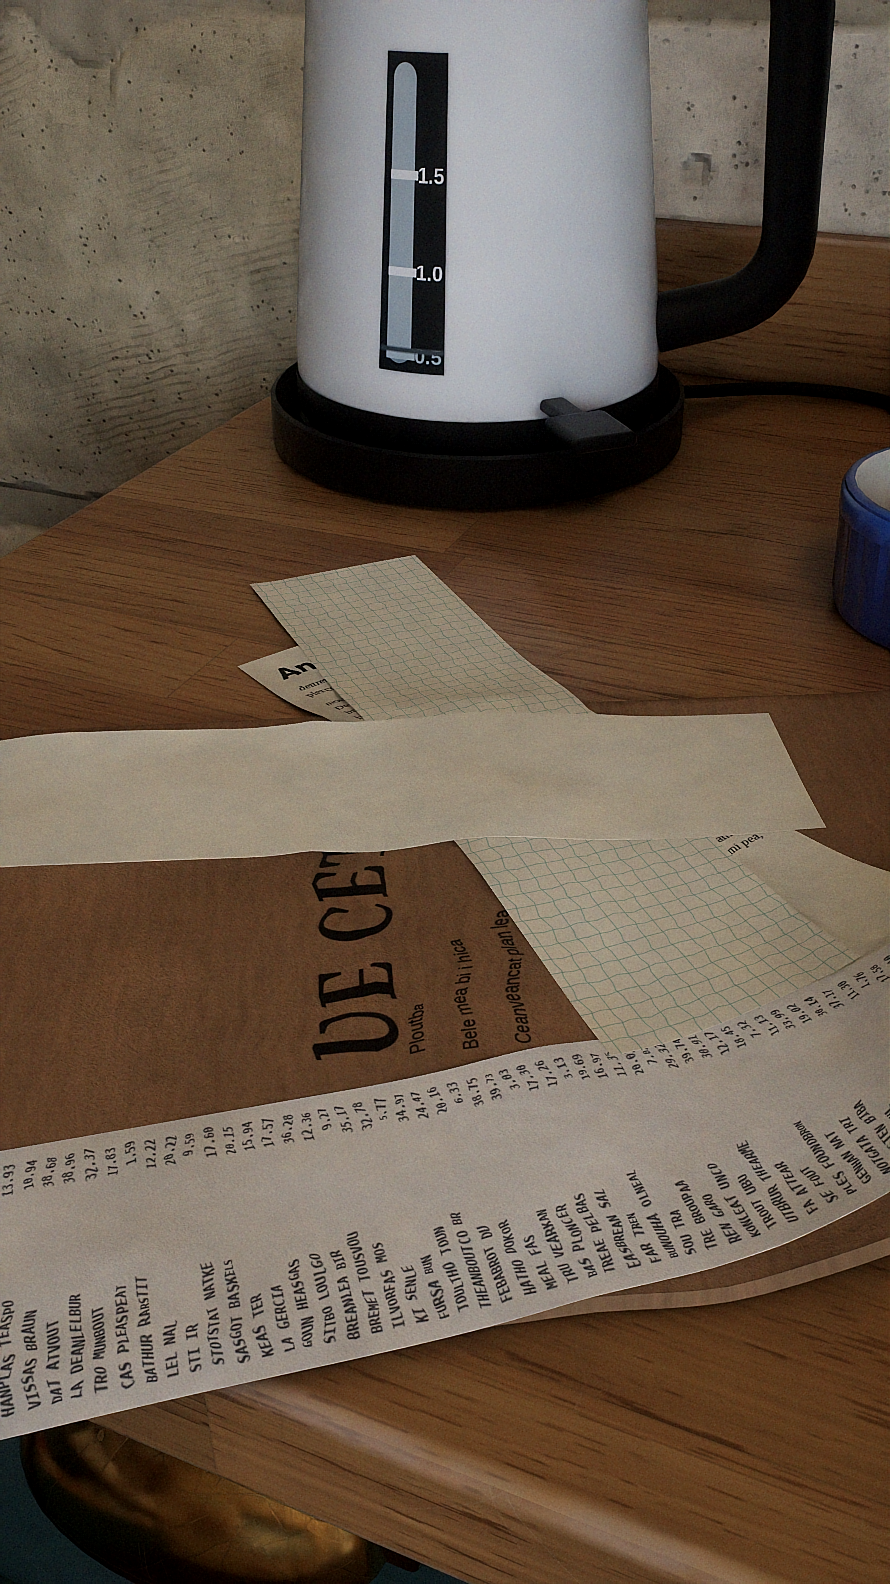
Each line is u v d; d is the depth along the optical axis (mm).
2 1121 305
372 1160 295
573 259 556
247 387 857
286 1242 278
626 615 508
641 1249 273
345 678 468
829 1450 247
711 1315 269
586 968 342
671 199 711
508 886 366
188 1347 259
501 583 530
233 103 774
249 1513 298
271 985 340
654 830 389
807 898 361
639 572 537
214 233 816
